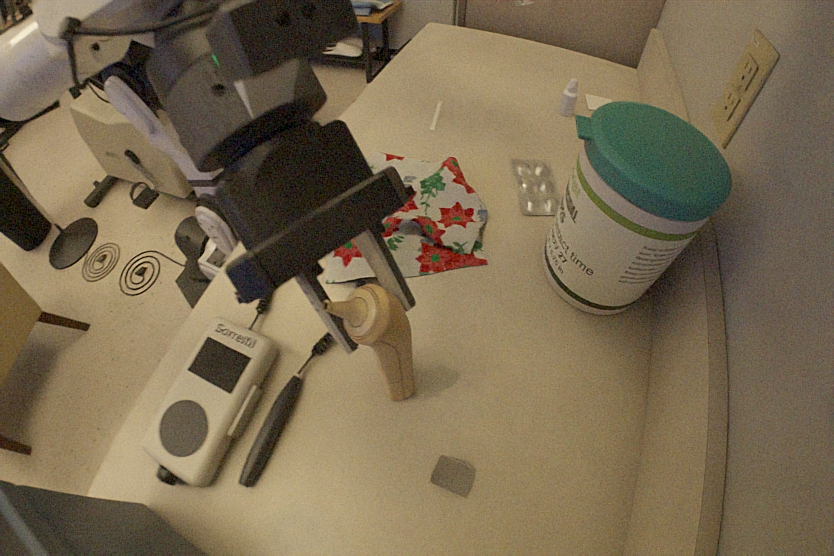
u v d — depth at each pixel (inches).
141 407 12.55
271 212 7.54
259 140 7.25
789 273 7.77
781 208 8.59
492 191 18.75
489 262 16.39
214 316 14.87
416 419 12.76
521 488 11.39
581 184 11.69
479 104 23.14
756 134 10.43
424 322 14.83
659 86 20.57
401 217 16.69
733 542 6.42
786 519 5.22
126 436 11.86
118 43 8.12
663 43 22.47
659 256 11.18
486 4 29.74
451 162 18.74
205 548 9.98
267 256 7.47
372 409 12.94
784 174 8.62
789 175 8.37
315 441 12.27
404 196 9.08
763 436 7.03
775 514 5.59
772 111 9.49
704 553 6.75
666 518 8.63
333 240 8.09
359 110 22.74
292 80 6.29
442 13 80.41
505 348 14.21
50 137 86.17
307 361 13.54
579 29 28.48
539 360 13.92
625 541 10.12
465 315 15.00
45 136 86.93
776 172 9.05
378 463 11.91
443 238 16.59
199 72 6.17
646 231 10.39
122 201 68.36
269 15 3.77
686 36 18.53
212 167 8.19
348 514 10.95
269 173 7.44
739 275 10.25
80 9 5.24
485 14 30.55
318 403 13.02
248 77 4.13
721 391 9.09
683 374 10.88
